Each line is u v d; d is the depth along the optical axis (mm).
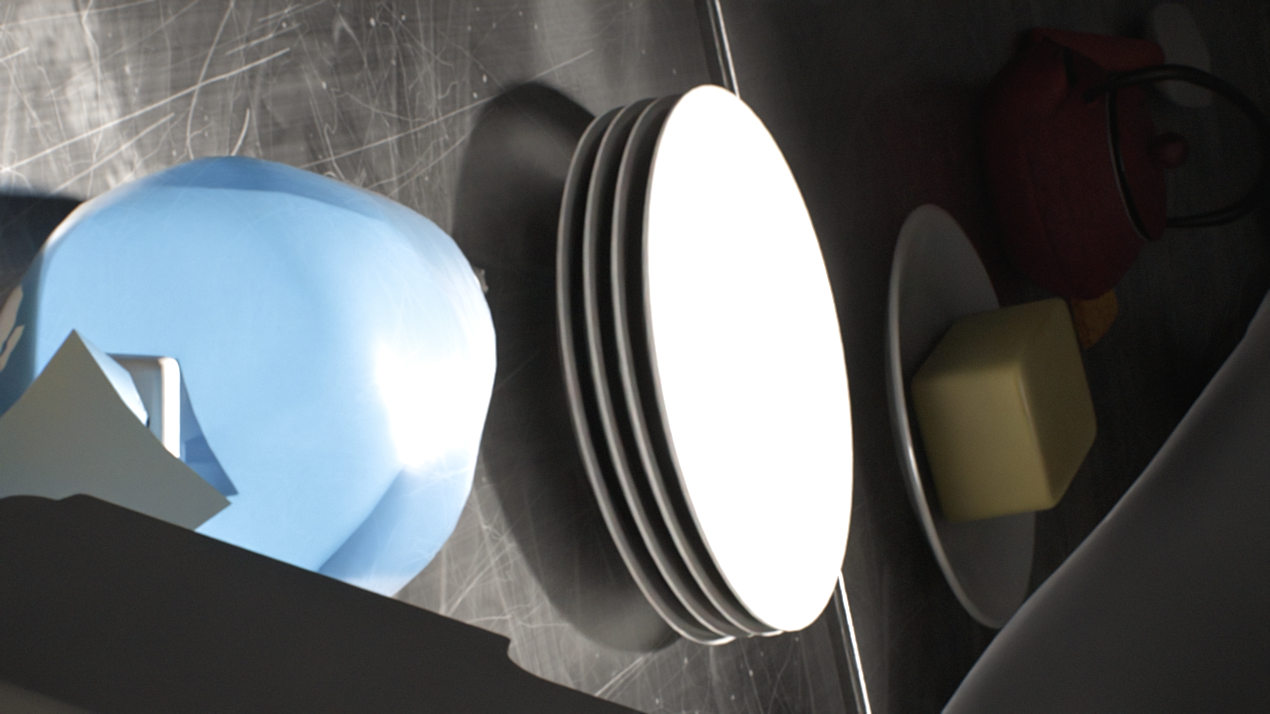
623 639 1028
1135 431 1661
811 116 1276
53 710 121
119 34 805
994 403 1279
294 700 126
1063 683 110
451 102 976
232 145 849
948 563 1280
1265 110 2121
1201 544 116
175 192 691
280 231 784
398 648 134
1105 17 1753
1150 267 1750
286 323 779
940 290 1361
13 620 127
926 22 1441
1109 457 1605
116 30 804
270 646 131
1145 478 125
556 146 1043
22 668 122
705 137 1043
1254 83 2102
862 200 1317
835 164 1293
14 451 631
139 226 724
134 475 627
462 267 767
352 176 909
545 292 1016
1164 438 1716
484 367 744
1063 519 1511
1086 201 1461
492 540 953
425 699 130
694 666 1077
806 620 1050
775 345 1095
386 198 770
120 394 629
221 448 742
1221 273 1912
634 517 986
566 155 1049
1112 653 111
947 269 1364
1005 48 1555
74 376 626
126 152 799
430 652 135
